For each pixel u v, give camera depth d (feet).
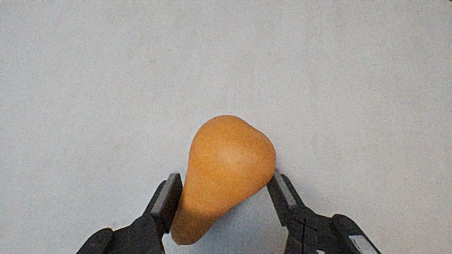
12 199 0.483
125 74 0.557
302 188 0.445
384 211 0.422
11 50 0.608
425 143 0.453
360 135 0.468
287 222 0.288
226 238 0.428
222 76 0.534
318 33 0.550
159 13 0.607
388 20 0.546
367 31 0.541
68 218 0.462
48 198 0.478
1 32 0.630
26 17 0.640
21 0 0.662
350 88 0.501
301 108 0.495
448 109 0.470
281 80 0.520
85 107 0.538
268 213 0.436
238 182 0.264
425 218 0.413
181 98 0.525
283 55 0.539
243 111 0.504
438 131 0.458
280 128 0.485
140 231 0.235
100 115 0.528
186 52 0.563
